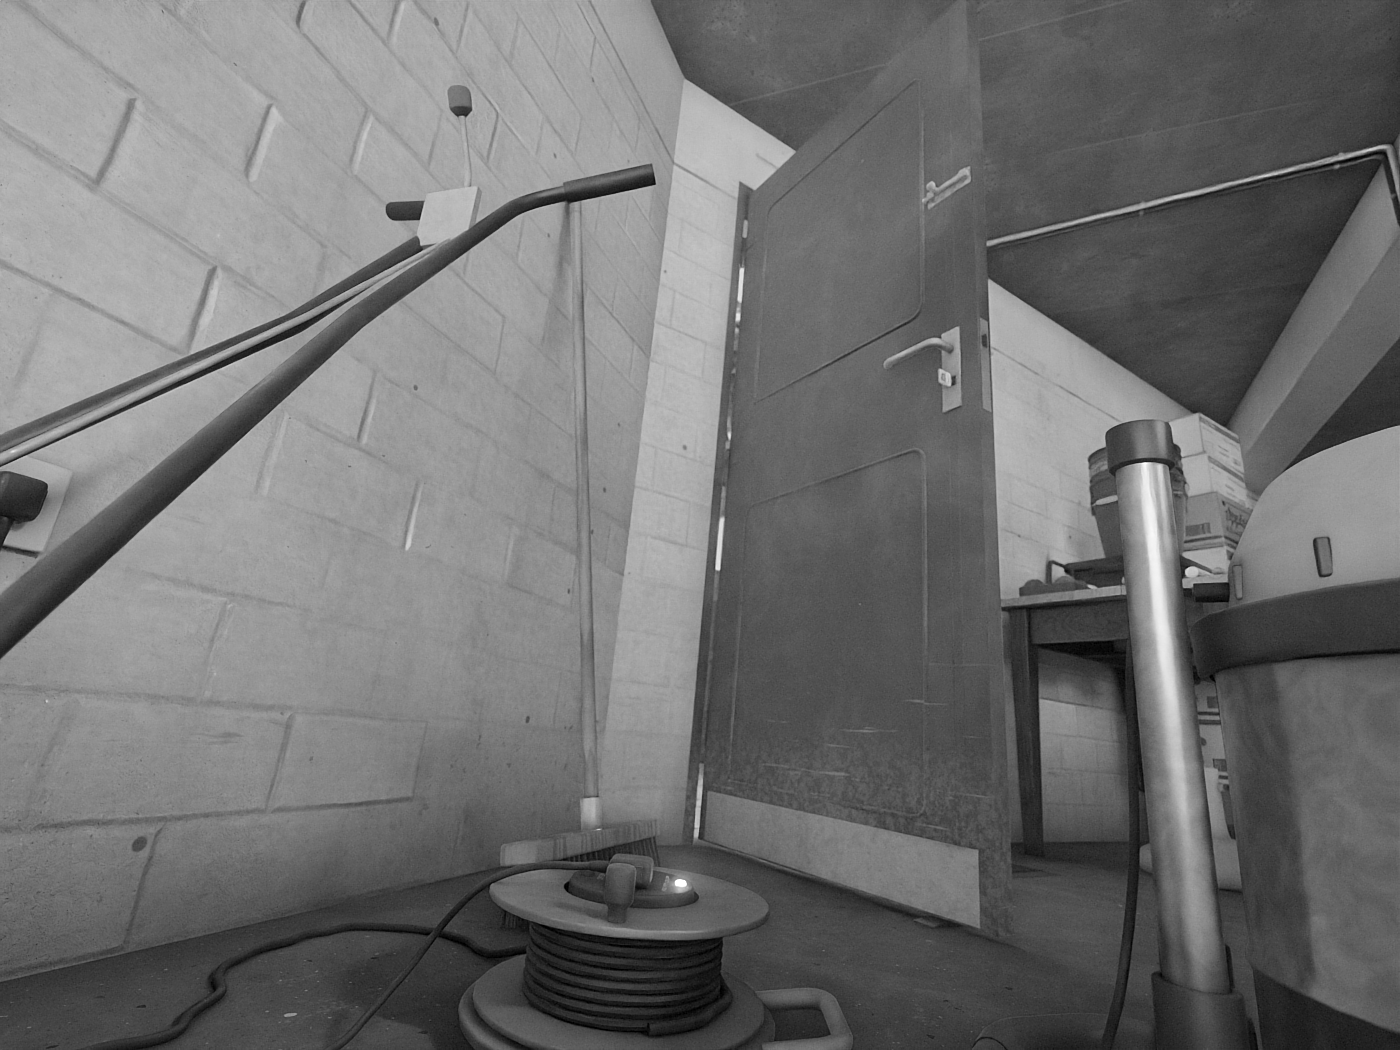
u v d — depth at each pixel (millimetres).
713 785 1721
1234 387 3710
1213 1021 413
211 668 809
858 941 1013
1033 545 2823
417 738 1102
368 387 1031
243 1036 571
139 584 742
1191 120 2220
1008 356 3007
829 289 1798
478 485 1254
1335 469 461
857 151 1837
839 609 1498
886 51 2091
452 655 1180
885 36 2047
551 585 1460
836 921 1114
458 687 1191
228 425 433
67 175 693
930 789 1210
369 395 1033
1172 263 2850
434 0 1184
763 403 1932
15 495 620
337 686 967
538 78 1468
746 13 2018
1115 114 2224
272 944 766
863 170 1795
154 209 766
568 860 987
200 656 798
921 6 1955
